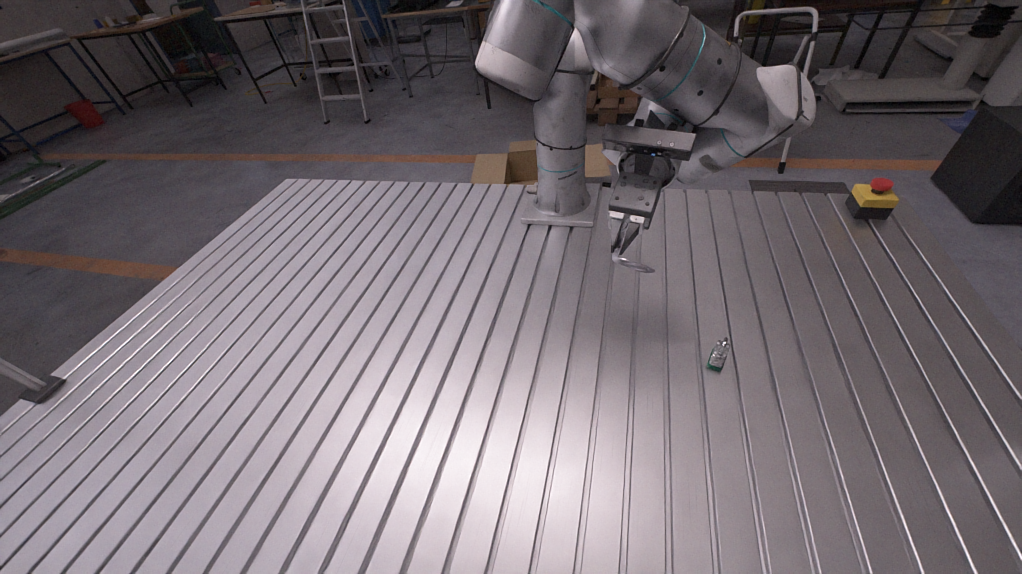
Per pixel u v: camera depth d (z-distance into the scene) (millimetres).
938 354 655
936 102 2638
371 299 916
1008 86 2462
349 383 755
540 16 438
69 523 624
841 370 668
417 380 741
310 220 1202
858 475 543
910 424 582
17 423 779
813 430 593
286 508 603
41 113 4695
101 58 5176
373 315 895
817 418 605
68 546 599
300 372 788
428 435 661
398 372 760
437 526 561
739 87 516
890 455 556
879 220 904
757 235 916
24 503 657
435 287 932
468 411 683
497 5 453
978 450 546
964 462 549
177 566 562
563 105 845
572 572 504
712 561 495
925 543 481
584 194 1035
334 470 638
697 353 725
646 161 569
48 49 4299
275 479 637
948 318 701
